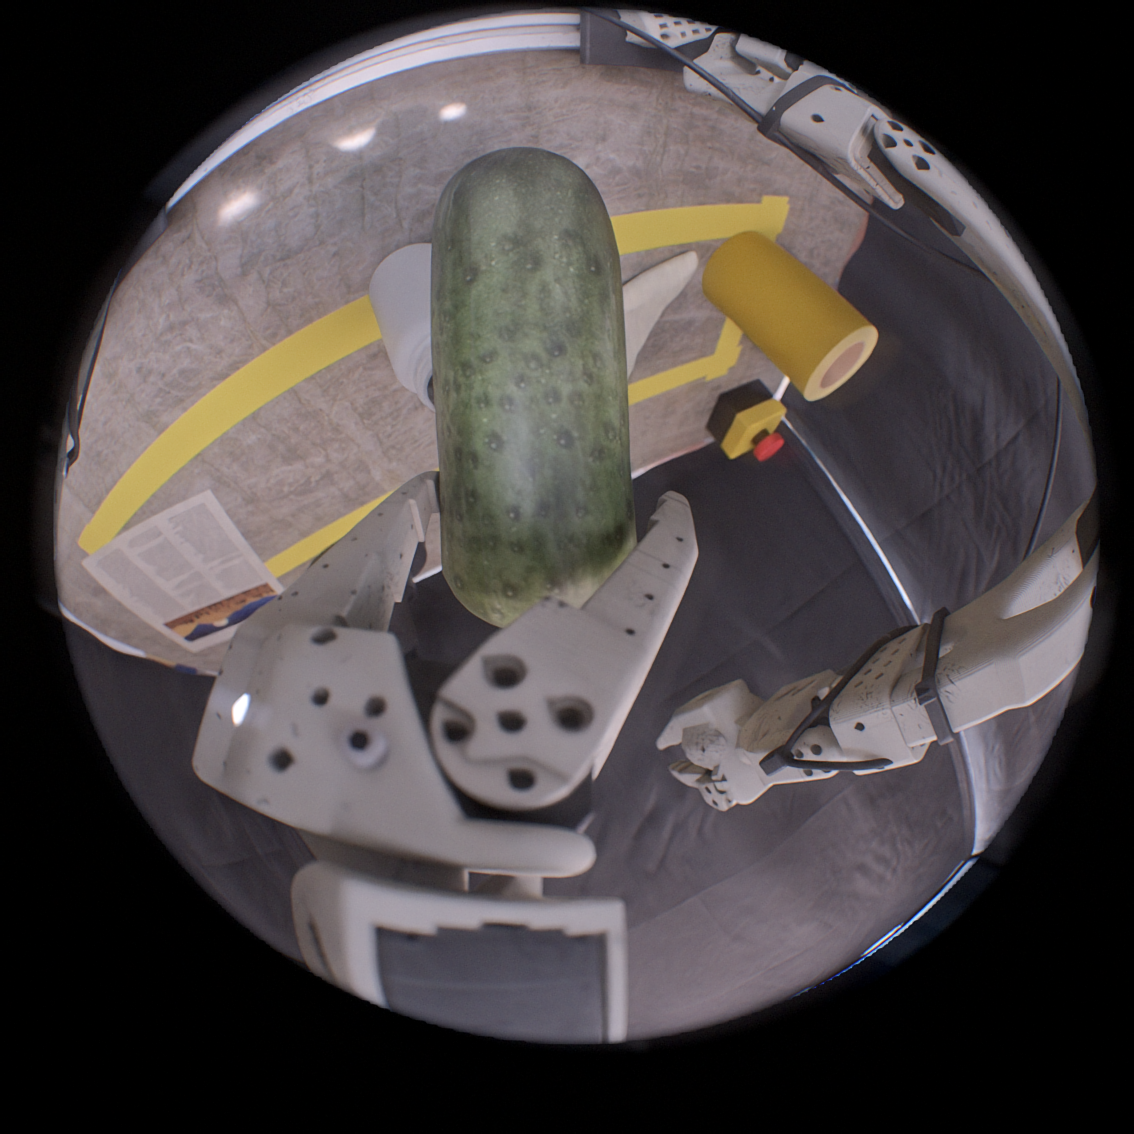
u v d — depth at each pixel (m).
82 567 0.133
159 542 0.198
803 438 0.559
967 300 0.210
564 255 0.083
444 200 0.082
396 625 0.341
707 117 0.144
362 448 0.267
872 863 0.328
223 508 0.225
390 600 0.094
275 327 0.156
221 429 0.179
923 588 0.426
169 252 0.075
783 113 0.060
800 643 0.462
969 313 0.218
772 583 0.495
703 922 0.324
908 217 0.213
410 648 0.336
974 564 0.329
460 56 0.063
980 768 0.322
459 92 0.096
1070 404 0.122
